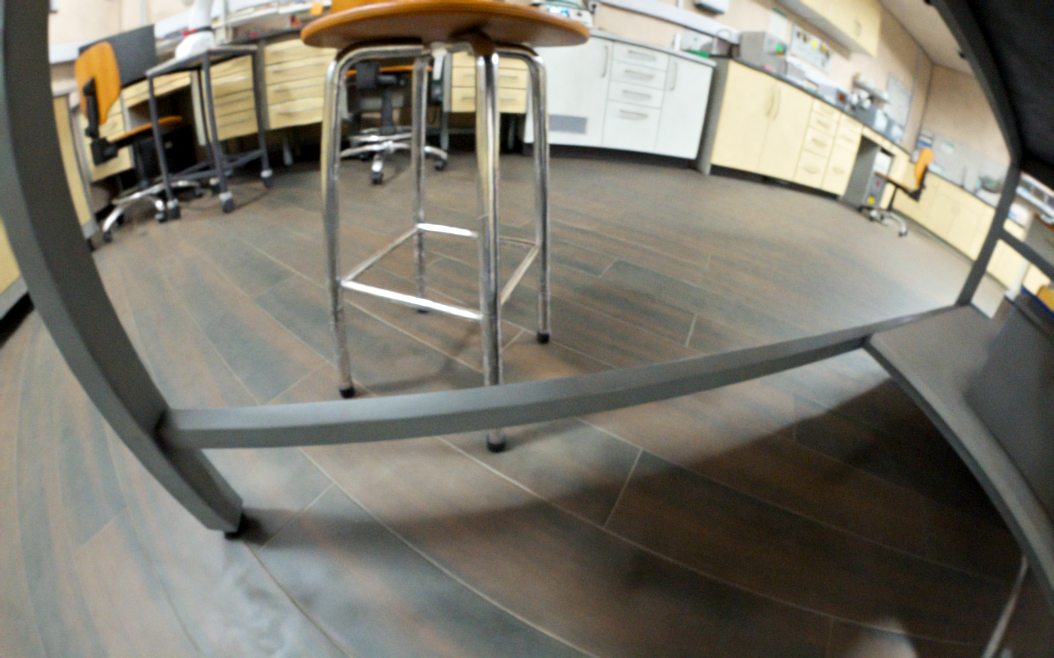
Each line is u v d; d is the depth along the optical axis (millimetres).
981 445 224
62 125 628
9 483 210
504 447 515
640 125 2105
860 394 631
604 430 555
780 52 1982
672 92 1997
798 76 2208
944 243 2911
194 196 1557
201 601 264
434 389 601
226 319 702
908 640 208
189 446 254
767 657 264
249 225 1155
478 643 303
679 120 2124
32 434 316
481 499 451
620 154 2259
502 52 381
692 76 1944
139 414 214
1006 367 220
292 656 252
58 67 646
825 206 2424
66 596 160
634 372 351
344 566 354
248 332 673
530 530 420
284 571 331
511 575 371
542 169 505
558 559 390
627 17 2073
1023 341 191
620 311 826
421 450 504
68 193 127
